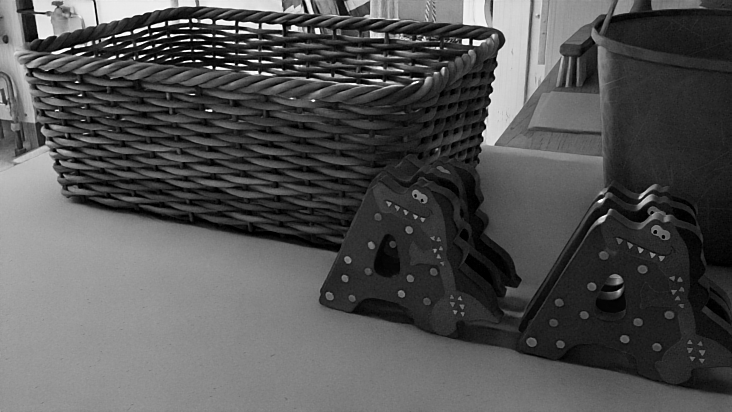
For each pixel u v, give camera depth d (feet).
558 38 5.698
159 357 1.362
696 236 1.189
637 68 1.577
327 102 1.571
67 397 1.263
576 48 4.152
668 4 5.385
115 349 1.385
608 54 1.658
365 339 1.407
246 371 1.322
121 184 1.875
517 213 1.902
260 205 1.749
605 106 1.726
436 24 2.092
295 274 1.630
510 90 10.272
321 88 1.549
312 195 1.689
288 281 1.603
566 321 1.311
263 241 1.772
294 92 1.564
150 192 1.863
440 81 1.581
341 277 1.467
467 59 1.730
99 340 1.411
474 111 1.958
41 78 1.820
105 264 1.676
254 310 1.501
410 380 1.296
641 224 1.234
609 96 1.692
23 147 11.354
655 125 1.587
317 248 1.738
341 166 1.622
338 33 15.767
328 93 1.538
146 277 1.623
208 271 1.644
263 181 1.718
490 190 2.034
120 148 1.822
